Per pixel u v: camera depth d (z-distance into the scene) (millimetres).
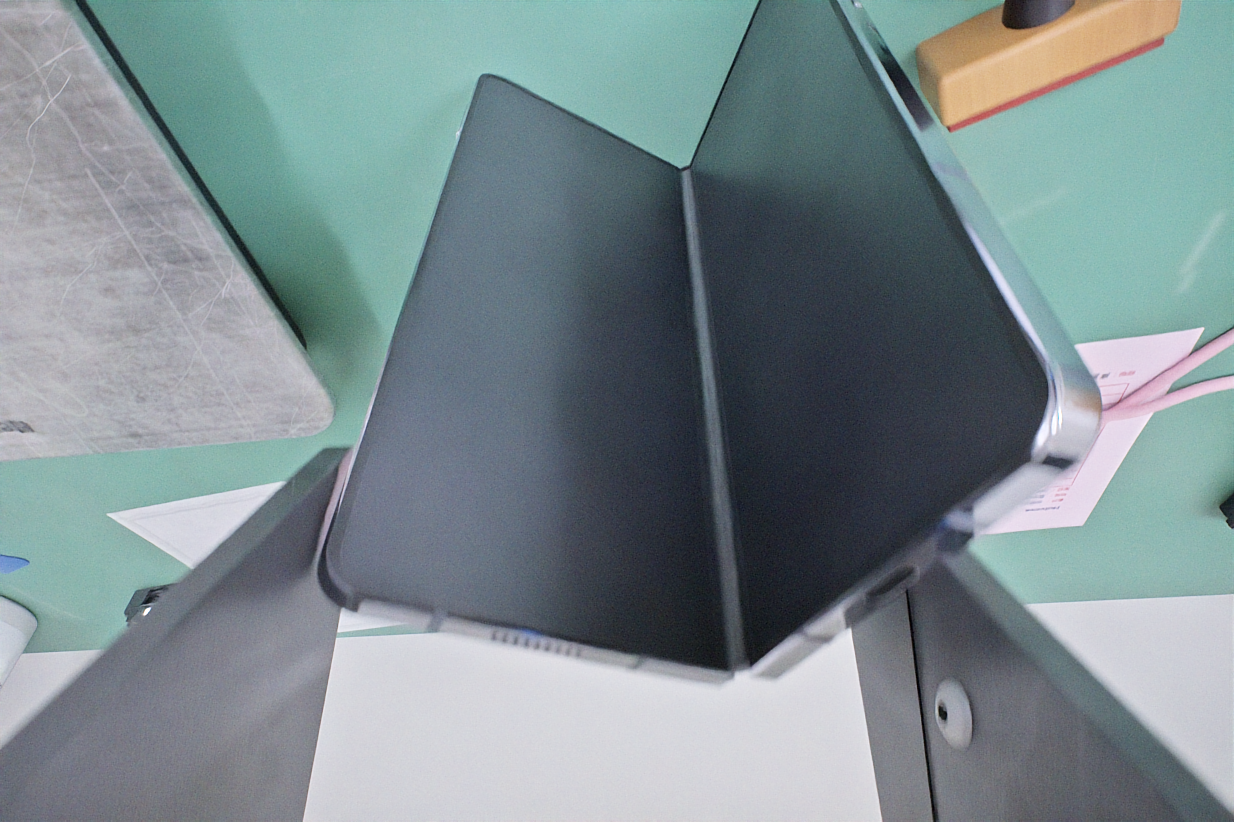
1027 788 59
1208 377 271
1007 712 62
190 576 69
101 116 163
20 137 167
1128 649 464
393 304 245
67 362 227
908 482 78
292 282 238
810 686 476
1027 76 162
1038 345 64
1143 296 240
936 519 72
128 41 178
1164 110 189
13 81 157
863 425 88
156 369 230
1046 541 371
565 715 485
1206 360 264
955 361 74
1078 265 230
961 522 70
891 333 87
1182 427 295
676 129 195
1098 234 221
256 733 76
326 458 100
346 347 262
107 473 327
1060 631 478
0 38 150
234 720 71
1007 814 62
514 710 492
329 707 512
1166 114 190
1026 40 156
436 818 453
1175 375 263
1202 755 419
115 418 250
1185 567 392
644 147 199
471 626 91
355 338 258
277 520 81
